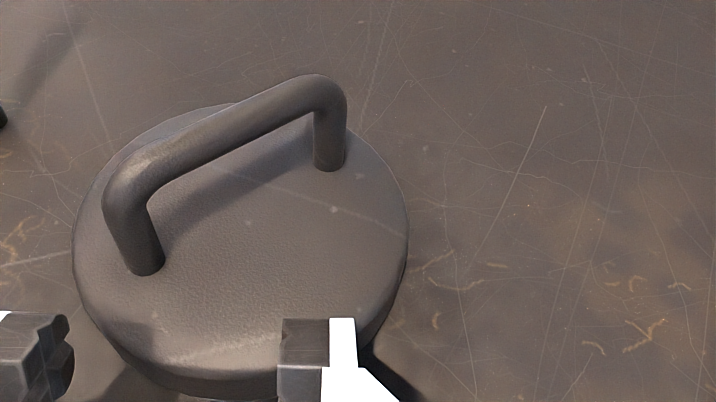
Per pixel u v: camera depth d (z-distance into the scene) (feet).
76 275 0.536
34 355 0.325
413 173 0.774
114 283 0.523
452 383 0.595
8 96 0.809
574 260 0.704
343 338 0.346
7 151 0.745
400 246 0.581
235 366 0.491
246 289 0.527
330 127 0.566
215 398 0.534
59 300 0.620
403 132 0.822
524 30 1.005
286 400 0.331
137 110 0.810
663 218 0.757
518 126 0.848
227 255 0.548
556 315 0.654
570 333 0.641
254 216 0.579
